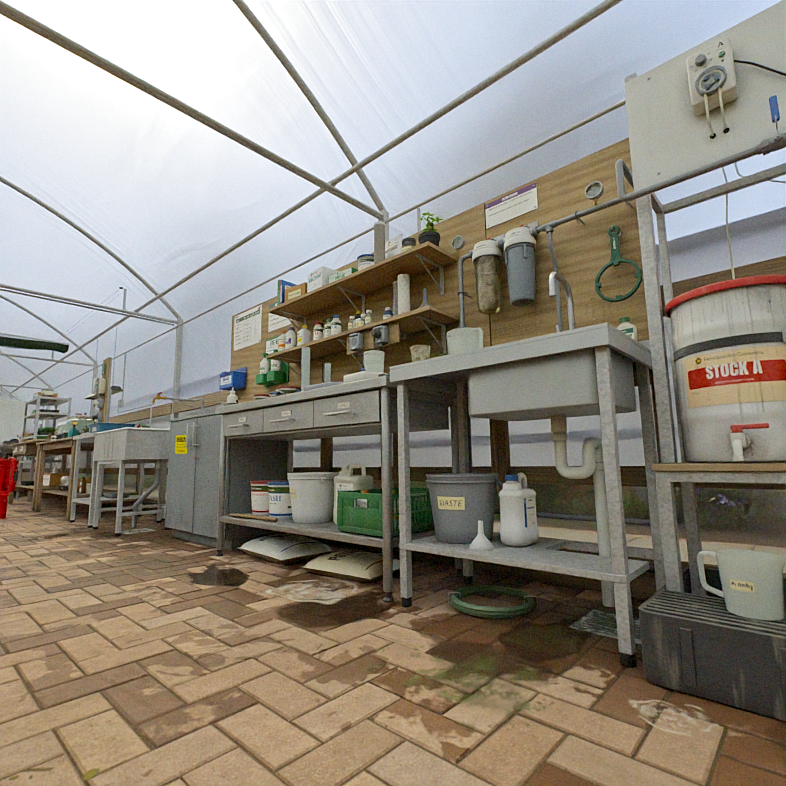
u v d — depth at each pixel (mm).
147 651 1272
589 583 1809
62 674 1142
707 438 1216
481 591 1745
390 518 1734
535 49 1707
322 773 765
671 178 1349
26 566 2388
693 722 896
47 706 992
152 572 2213
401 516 1680
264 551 2421
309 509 2242
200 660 1211
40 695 1040
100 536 3365
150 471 4905
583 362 1304
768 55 1249
